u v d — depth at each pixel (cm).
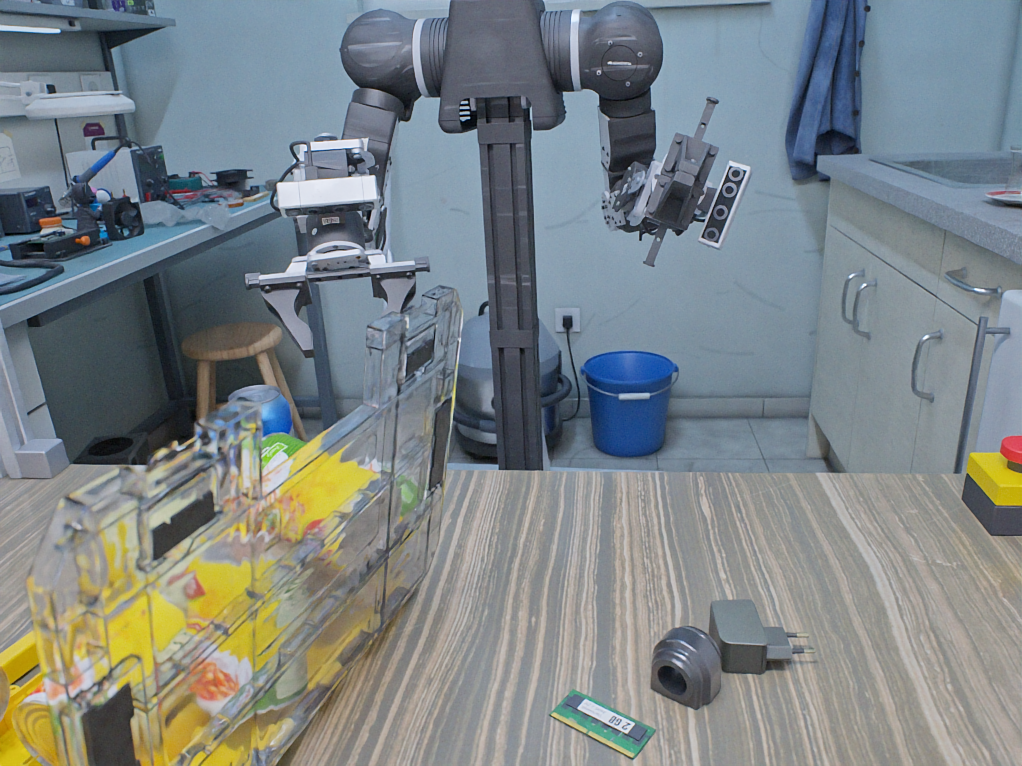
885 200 162.2
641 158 105.8
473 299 268.9
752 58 233.6
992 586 65.6
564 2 230.2
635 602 66.1
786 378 268.4
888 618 62.5
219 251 271.2
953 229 130.4
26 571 73.9
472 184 254.9
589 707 54.8
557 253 260.4
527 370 112.9
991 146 235.7
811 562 70.2
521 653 60.8
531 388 113.8
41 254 146.2
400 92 102.1
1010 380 108.3
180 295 278.5
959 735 51.1
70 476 92.3
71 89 216.0
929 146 237.5
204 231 175.0
